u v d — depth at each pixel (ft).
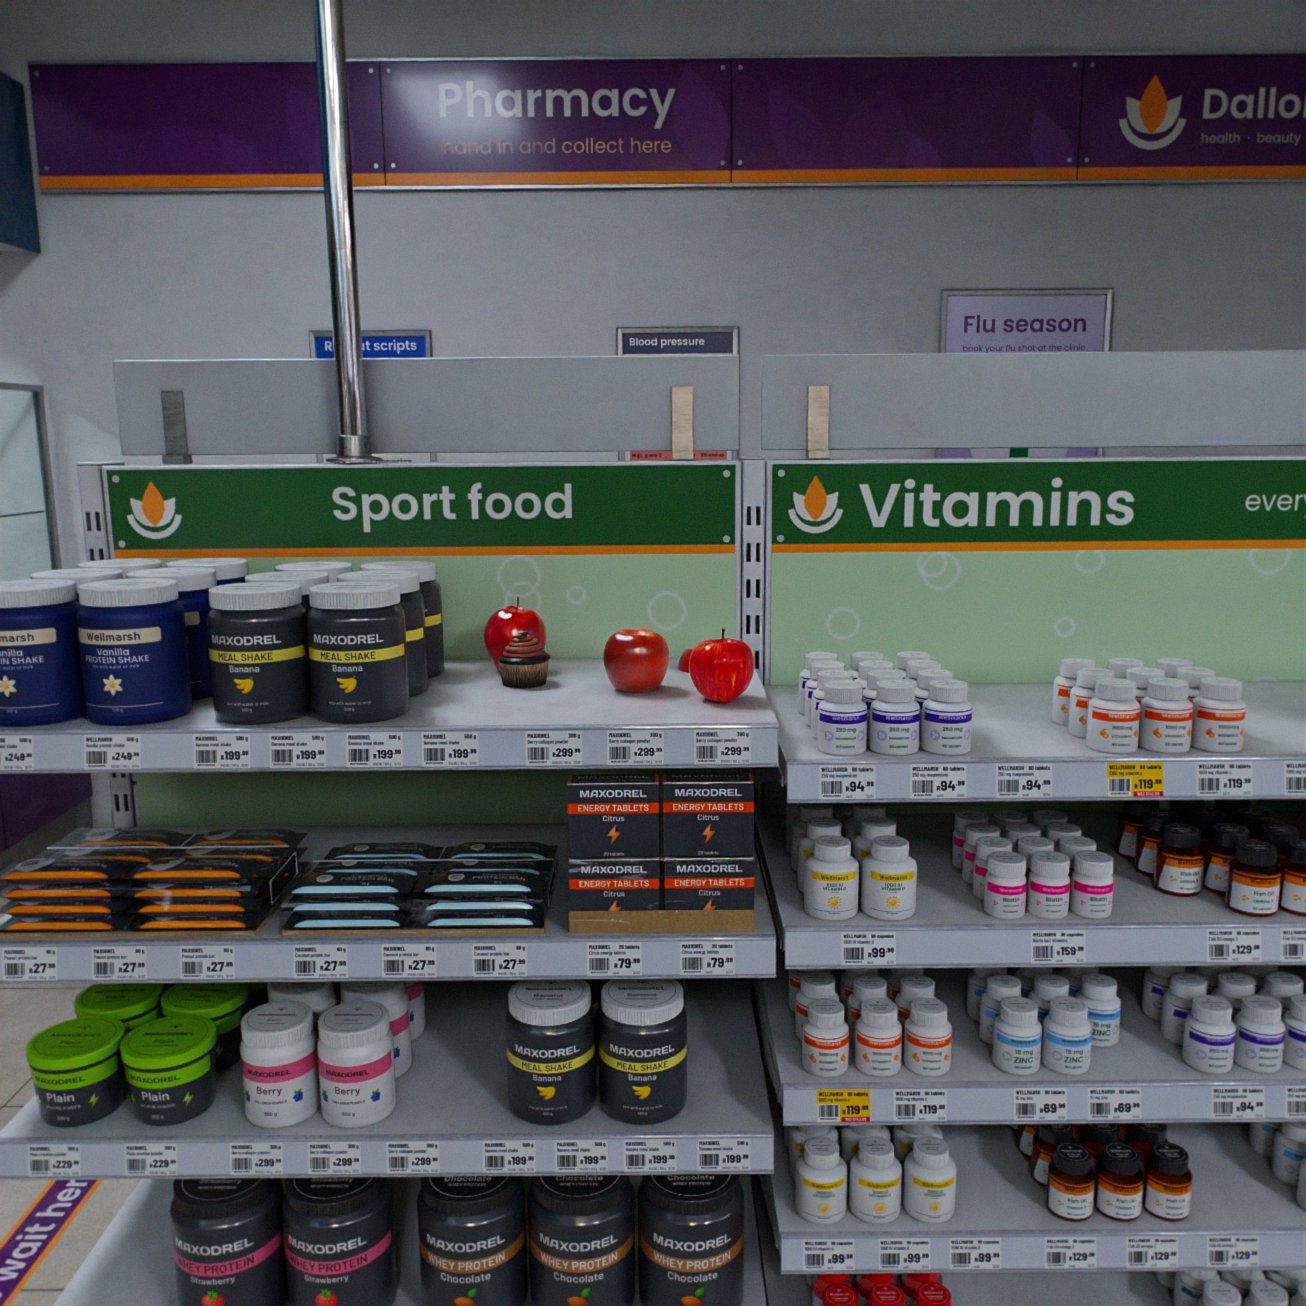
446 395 5.282
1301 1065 4.350
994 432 5.317
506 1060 4.849
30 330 14.182
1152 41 13.581
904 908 4.214
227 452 5.329
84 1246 7.350
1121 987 5.024
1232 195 13.908
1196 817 4.601
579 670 4.998
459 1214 4.469
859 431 5.315
